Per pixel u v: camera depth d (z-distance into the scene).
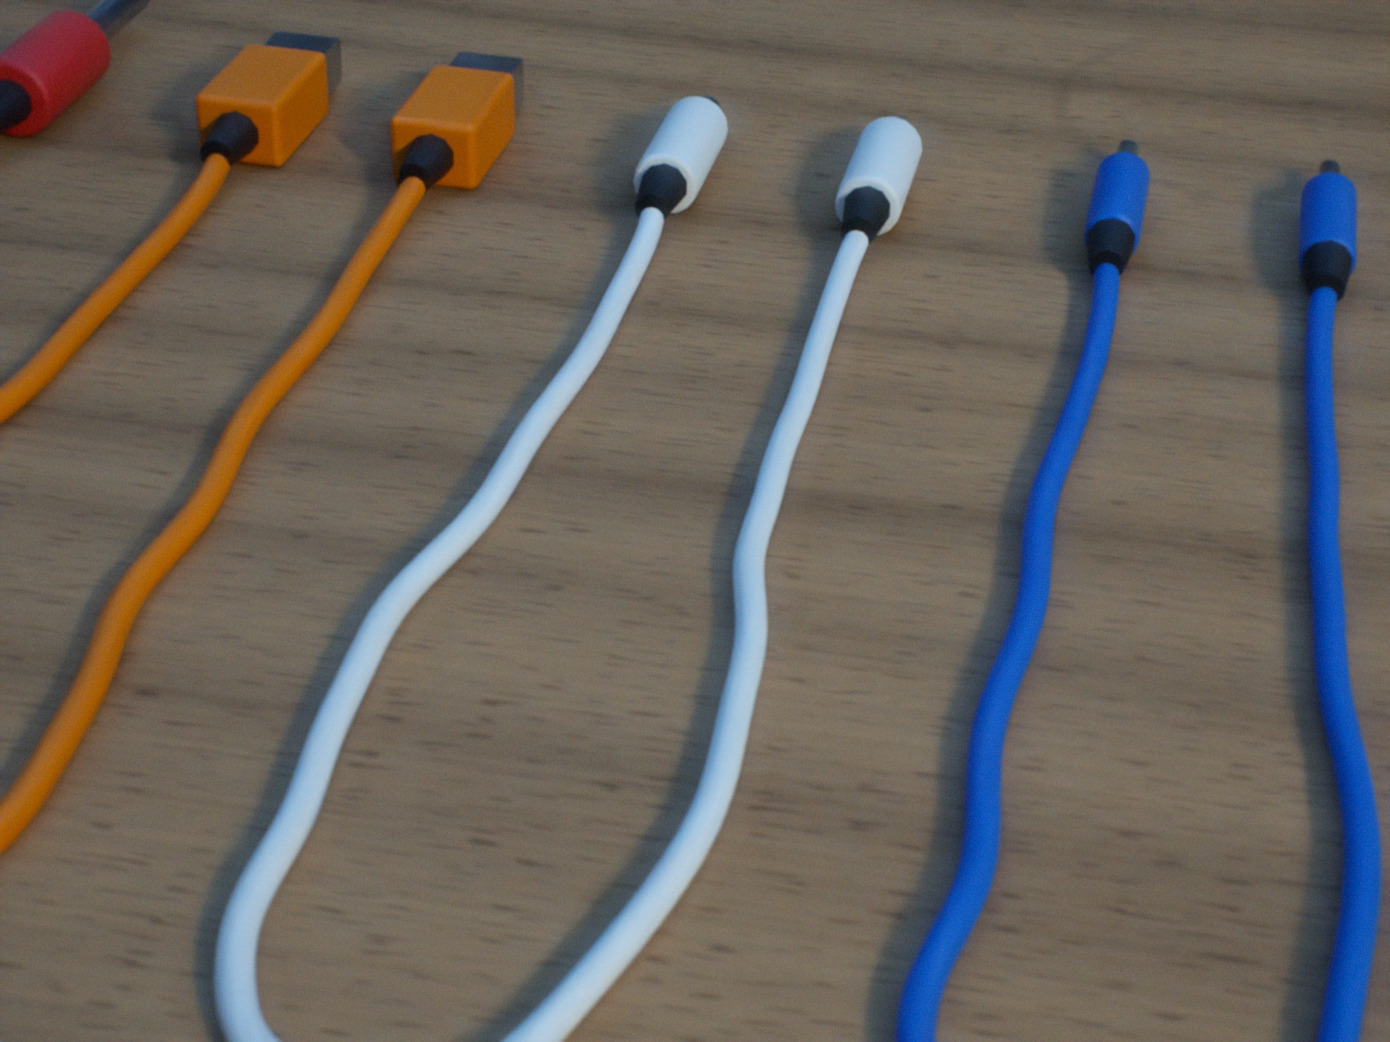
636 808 0.300
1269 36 0.519
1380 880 0.290
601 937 0.276
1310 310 0.408
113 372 0.386
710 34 0.512
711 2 0.527
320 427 0.374
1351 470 0.372
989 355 0.399
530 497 0.359
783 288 0.417
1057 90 0.492
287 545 0.347
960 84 0.494
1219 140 0.474
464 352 0.395
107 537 0.347
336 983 0.274
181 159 0.453
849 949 0.280
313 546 0.347
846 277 0.412
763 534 0.346
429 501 0.357
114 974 0.274
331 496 0.358
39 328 0.397
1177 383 0.393
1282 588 0.345
